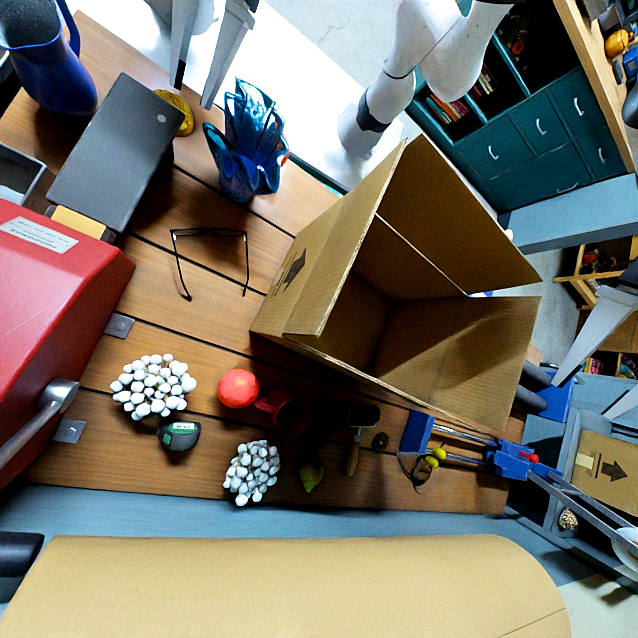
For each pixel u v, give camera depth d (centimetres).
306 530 54.4
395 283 62.4
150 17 57.6
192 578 15.9
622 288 23.3
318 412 60.3
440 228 39.6
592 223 170.2
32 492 38.9
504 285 46.4
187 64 61.6
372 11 164.2
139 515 42.5
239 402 45.7
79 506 39.8
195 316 50.2
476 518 94.6
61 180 34.6
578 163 168.9
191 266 49.6
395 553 25.8
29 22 30.6
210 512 49.5
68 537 16.3
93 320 36.7
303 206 60.1
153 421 47.5
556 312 302.6
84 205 35.8
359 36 160.0
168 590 14.8
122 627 12.5
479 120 175.3
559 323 307.6
